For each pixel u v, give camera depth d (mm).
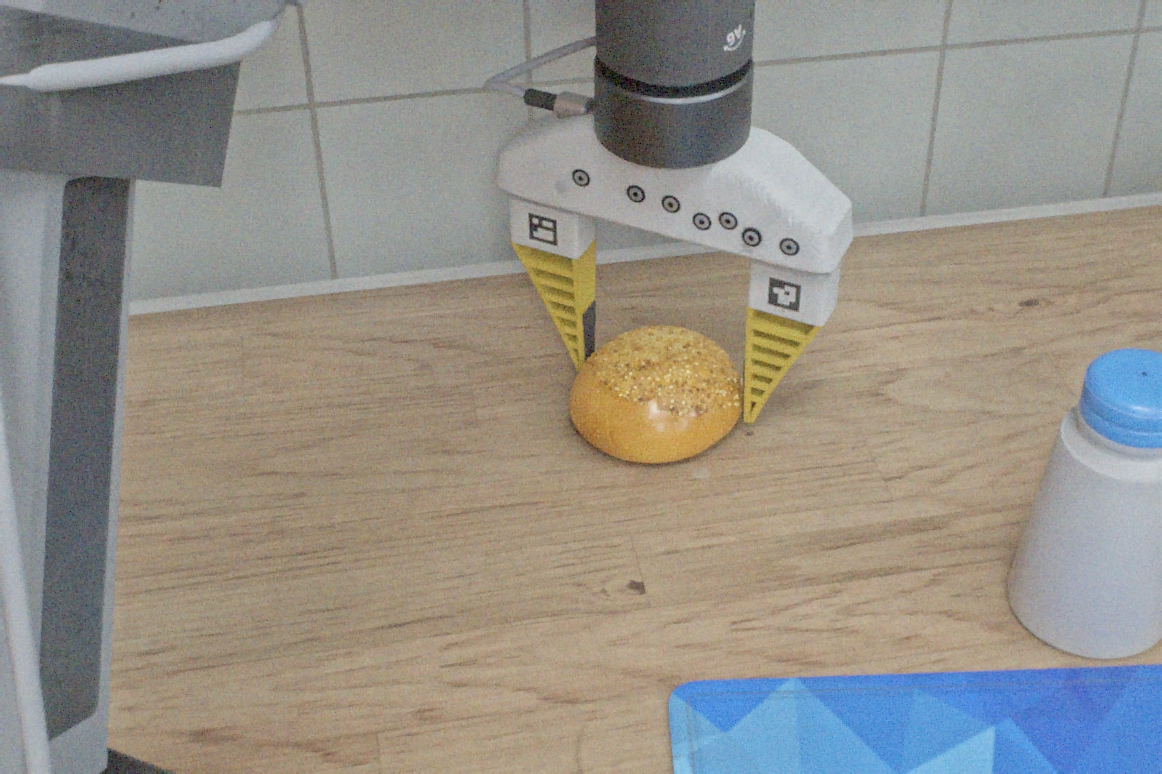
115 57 255
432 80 731
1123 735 557
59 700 294
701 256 806
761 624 605
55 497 279
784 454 684
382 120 739
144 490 672
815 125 780
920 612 609
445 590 622
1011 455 680
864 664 588
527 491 668
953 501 658
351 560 636
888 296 776
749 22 579
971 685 577
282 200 755
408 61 723
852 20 748
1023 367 729
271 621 611
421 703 577
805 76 762
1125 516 552
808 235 604
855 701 572
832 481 669
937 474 672
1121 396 536
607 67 600
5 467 250
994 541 639
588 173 633
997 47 770
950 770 547
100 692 306
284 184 750
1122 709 567
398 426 703
